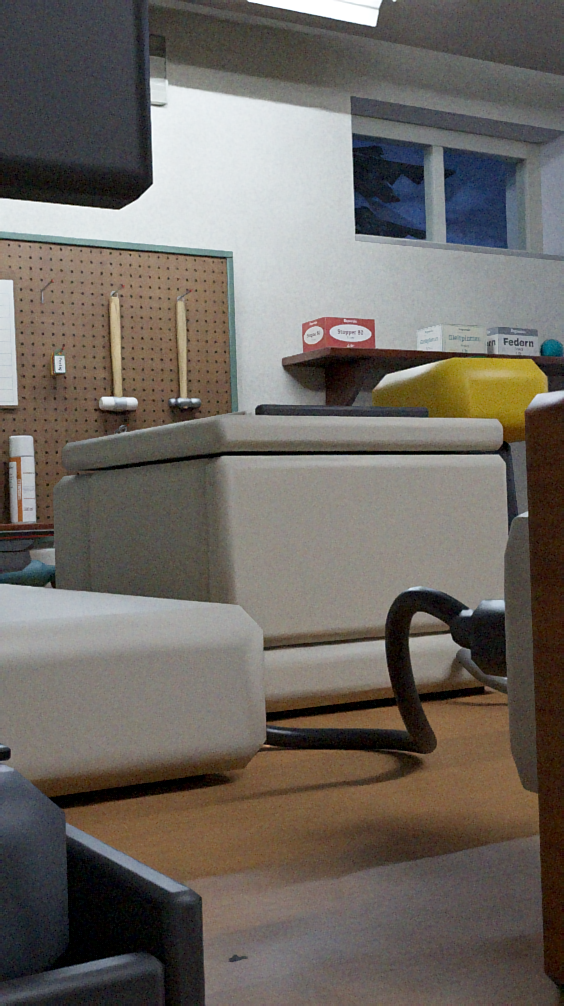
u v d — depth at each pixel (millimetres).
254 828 331
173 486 525
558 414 208
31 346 2983
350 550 517
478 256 3707
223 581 490
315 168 3433
